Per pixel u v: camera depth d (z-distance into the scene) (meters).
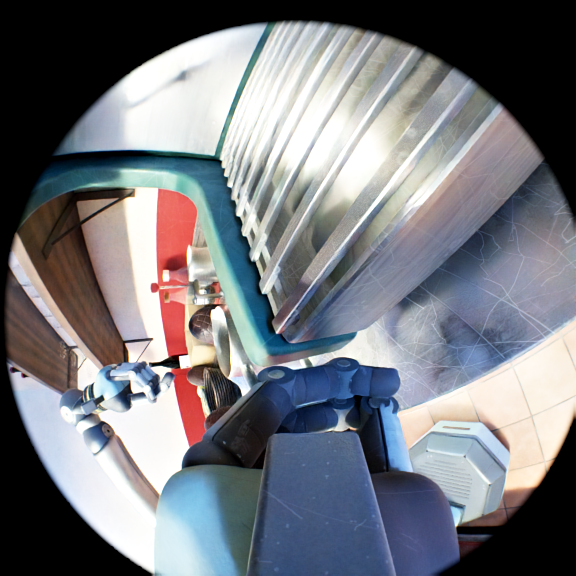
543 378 0.472
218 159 0.189
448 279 0.127
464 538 0.527
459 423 0.740
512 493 0.472
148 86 0.088
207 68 0.096
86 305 0.436
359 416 0.103
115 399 0.269
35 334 0.418
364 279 0.067
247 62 0.103
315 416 0.102
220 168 0.184
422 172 0.073
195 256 0.433
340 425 0.108
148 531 0.770
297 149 0.071
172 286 0.569
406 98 0.066
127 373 0.278
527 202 0.070
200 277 0.457
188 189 0.162
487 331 0.105
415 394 0.154
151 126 0.122
